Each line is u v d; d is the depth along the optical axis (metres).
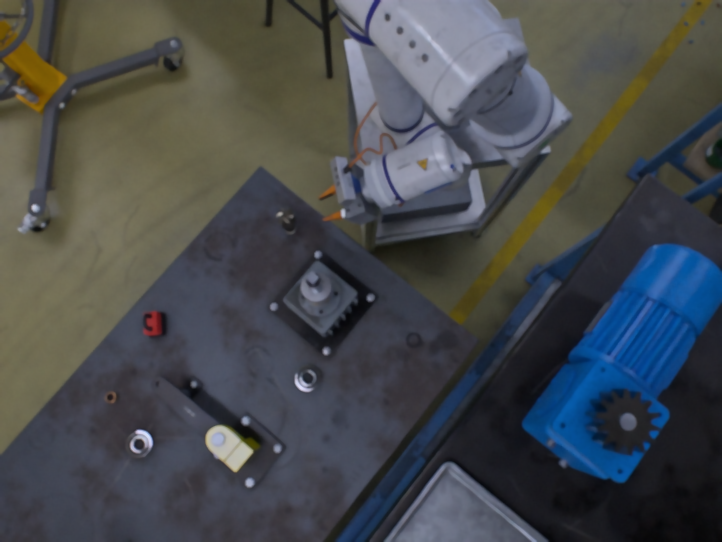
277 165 2.273
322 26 2.091
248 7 2.413
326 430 1.205
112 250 2.198
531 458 1.197
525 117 0.998
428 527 1.166
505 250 2.213
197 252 1.278
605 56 2.384
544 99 1.068
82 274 2.178
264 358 1.233
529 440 1.205
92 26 2.389
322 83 2.345
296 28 2.395
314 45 2.380
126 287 2.170
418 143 1.086
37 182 2.146
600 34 2.405
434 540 1.161
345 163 1.108
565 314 1.259
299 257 1.278
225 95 2.331
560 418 0.907
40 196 2.127
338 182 1.095
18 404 2.079
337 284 1.166
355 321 1.243
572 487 1.186
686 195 1.670
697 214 1.308
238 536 1.161
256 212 1.298
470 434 1.206
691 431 1.211
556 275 1.987
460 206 2.025
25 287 2.166
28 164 2.264
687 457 1.200
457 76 0.605
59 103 2.216
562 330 1.252
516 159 1.188
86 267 2.183
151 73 2.348
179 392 1.127
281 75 2.351
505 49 0.598
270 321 1.249
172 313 1.250
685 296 0.988
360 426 1.207
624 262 1.283
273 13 2.408
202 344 1.238
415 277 2.189
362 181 1.148
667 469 1.195
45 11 2.291
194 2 2.415
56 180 2.252
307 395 1.219
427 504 1.174
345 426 1.207
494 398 1.221
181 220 2.224
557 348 1.244
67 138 2.287
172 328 1.244
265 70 2.355
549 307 1.261
